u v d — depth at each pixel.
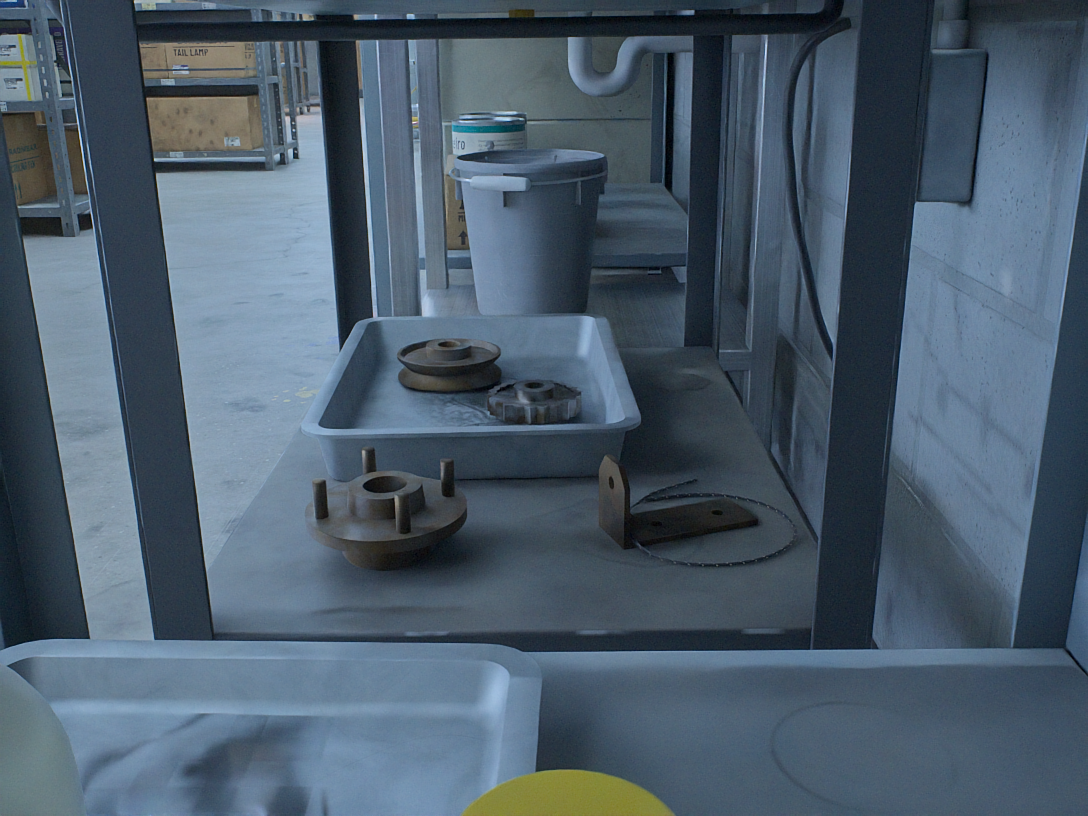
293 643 0.580
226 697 0.570
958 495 0.882
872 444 0.672
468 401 1.177
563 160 1.710
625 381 1.068
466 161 1.555
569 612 0.747
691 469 0.993
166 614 0.715
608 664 0.615
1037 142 0.734
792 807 0.498
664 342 1.494
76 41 0.599
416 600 0.766
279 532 0.876
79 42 0.599
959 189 0.843
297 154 6.001
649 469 0.994
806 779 0.517
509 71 2.822
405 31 0.647
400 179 1.383
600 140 2.877
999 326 0.799
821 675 0.601
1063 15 0.699
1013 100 0.771
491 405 1.111
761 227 1.399
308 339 2.309
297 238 3.520
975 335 0.845
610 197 2.594
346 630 0.728
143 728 0.556
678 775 0.521
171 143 5.405
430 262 1.821
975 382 0.845
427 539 0.784
